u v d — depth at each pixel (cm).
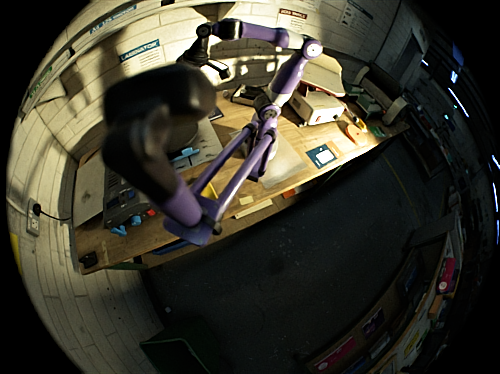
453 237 60.4
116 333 33.7
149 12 15.7
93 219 42.7
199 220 17.8
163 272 109.6
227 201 20.6
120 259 39.6
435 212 175.0
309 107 64.9
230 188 21.4
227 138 65.0
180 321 88.3
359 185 168.1
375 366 26.3
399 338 33.7
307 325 101.6
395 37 55.7
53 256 20.0
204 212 18.3
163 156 8.6
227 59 66.8
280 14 46.6
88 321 21.4
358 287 118.0
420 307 40.9
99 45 19.2
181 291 105.5
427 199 183.8
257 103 43.1
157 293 100.5
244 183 57.1
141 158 5.9
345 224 145.4
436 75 194.7
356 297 113.3
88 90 33.3
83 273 31.7
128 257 41.4
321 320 103.7
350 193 161.6
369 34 60.6
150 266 91.8
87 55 17.9
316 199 153.4
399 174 191.7
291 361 83.1
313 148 68.2
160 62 49.5
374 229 146.1
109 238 41.6
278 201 124.3
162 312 92.4
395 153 213.7
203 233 17.4
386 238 142.6
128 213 37.1
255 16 45.8
